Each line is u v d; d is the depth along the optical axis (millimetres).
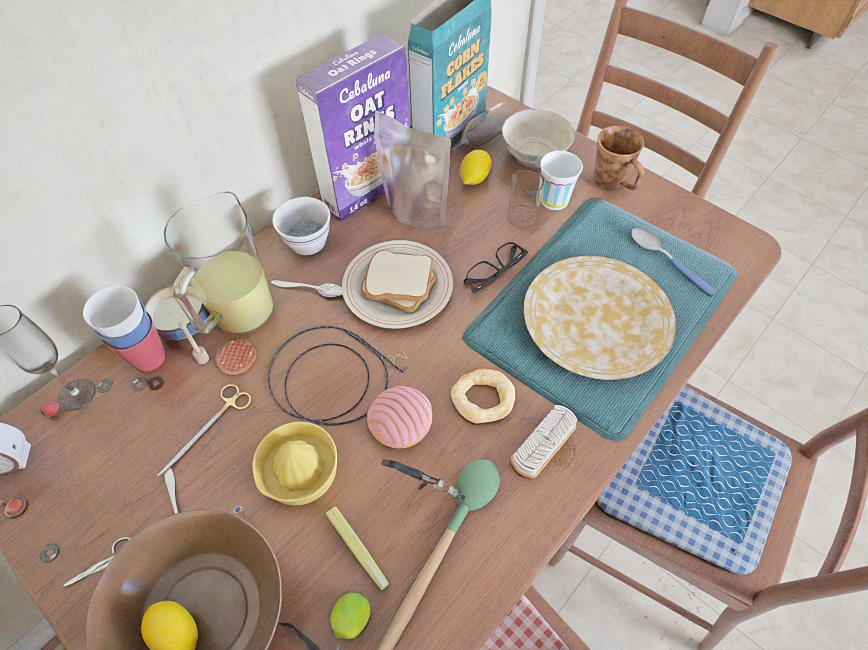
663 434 1275
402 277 1101
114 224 993
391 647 793
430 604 834
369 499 915
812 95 2644
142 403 1005
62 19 768
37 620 1426
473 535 885
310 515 903
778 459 1244
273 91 1085
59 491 924
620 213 1230
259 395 1012
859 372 1885
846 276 2093
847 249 2160
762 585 1130
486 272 1152
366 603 804
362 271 1140
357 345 1065
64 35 781
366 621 799
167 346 1066
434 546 877
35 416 993
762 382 1869
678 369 1034
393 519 899
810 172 2378
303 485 907
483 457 951
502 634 1071
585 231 1203
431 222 1208
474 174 1241
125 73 868
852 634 1482
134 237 1037
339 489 924
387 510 906
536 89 2673
